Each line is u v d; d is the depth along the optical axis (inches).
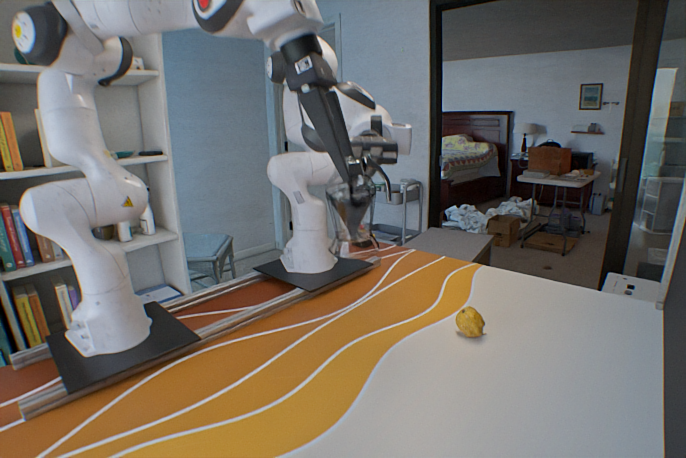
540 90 218.64
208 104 118.99
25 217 24.90
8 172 42.34
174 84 109.15
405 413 25.10
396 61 95.37
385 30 95.15
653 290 58.26
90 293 28.90
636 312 36.41
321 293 45.11
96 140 28.09
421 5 86.42
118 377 28.31
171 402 26.21
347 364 31.11
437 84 90.54
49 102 25.97
